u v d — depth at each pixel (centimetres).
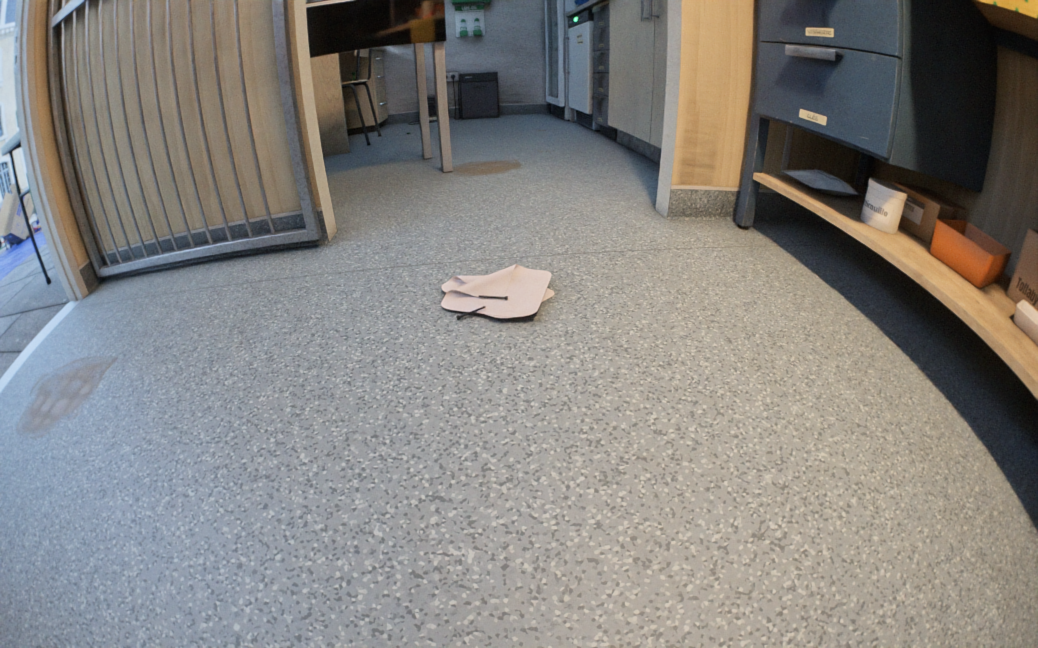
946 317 63.7
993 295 39.6
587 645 26.9
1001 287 42.1
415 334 67.8
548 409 52.8
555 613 30.0
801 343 61.2
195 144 82.8
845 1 44.5
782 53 69.2
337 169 187.4
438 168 170.1
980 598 13.4
